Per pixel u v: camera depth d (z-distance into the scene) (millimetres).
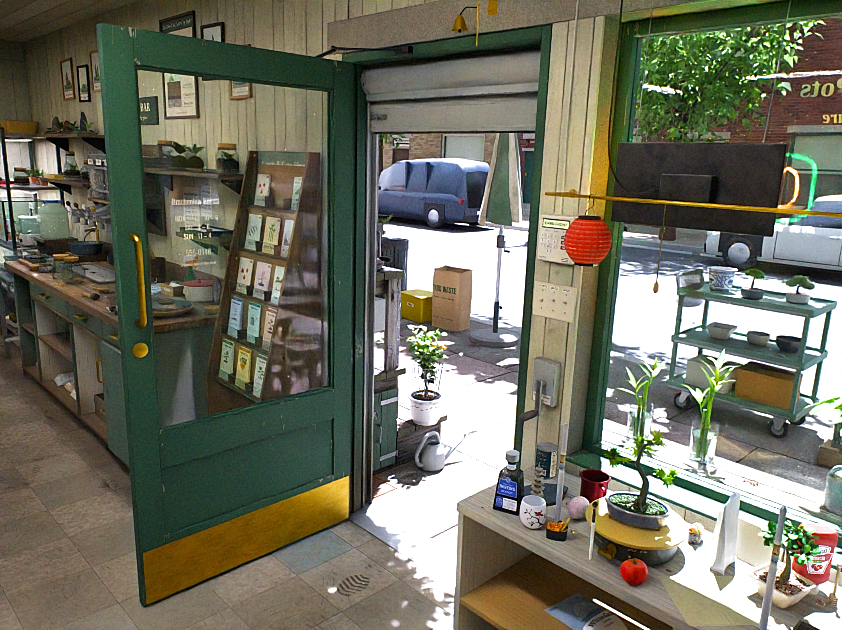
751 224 1654
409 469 3742
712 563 1701
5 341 5382
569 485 2088
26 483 3434
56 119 5228
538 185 2140
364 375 3143
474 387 5141
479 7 2208
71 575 2708
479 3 2206
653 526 1700
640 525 1704
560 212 2084
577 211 2051
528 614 1967
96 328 3576
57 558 2817
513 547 2191
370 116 2891
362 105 2838
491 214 6032
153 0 3937
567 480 2121
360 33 2652
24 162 6069
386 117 2815
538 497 1856
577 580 2136
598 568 1663
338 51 2766
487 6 2184
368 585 2712
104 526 3068
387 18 2529
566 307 2119
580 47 1966
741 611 1515
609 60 1963
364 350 3115
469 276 6782
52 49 5360
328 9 2782
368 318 3129
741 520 1734
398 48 2477
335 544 2991
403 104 2740
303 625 2467
